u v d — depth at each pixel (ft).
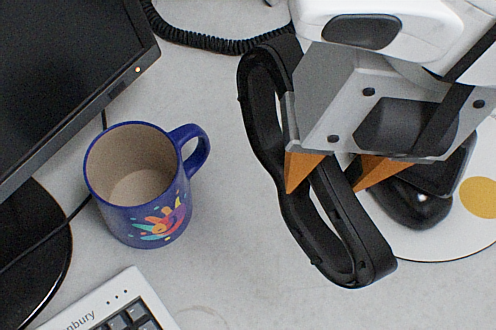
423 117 1.628
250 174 3.095
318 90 1.682
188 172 3.037
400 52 1.438
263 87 2.158
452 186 2.803
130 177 3.088
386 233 2.975
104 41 2.756
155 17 3.297
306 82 1.739
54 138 2.806
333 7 1.365
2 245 2.992
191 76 3.253
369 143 1.641
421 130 1.633
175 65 3.274
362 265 2.034
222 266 2.976
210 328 2.900
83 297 2.867
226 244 3.004
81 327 2.831
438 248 2.945
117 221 2.829
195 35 3.260
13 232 3.010
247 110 2.163
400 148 1.654
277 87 2.024
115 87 2.871
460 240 2.951
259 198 3.060
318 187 1.990
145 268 2.989
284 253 2.981
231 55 3.276
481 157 3.057
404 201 2.914
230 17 3.337
